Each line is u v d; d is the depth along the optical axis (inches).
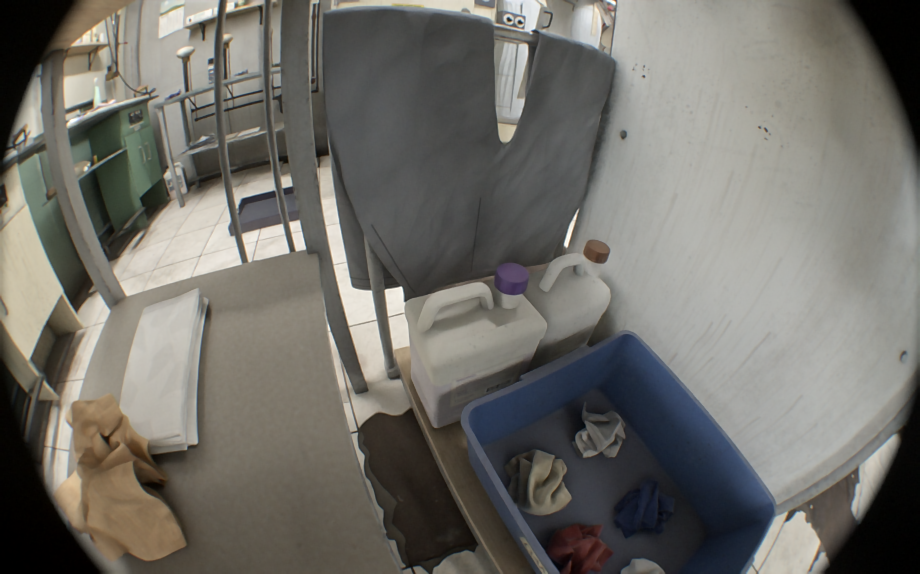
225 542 3.92
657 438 16.79
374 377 27.56
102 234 35.15
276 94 70.20
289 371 9.74
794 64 5.22
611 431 17.71
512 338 15.83
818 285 7.53
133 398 5.55
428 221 18.97
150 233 45.28
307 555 4.63
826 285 6.97
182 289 12.13
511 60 66.62
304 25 8.73
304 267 14.86
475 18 12.25
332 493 6.48
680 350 18.08
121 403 5.10
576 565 10.65
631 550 11.01
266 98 12.98
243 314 11.60
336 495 6.45
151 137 43.36
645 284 20.71
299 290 13.39
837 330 6.07
